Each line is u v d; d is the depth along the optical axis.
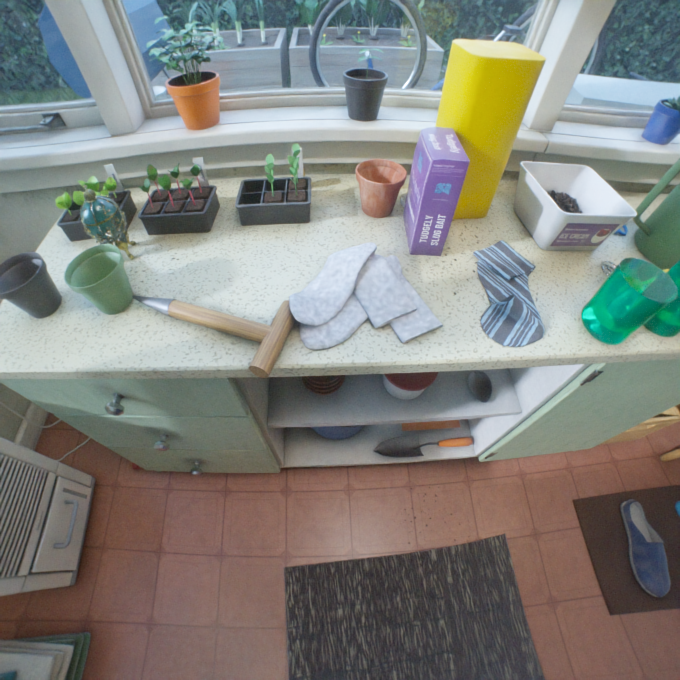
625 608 0.847
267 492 1.063
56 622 0.823
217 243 0.584
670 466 1.081
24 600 0.848
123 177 0.664
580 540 0.959
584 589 0.881
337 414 0.764
